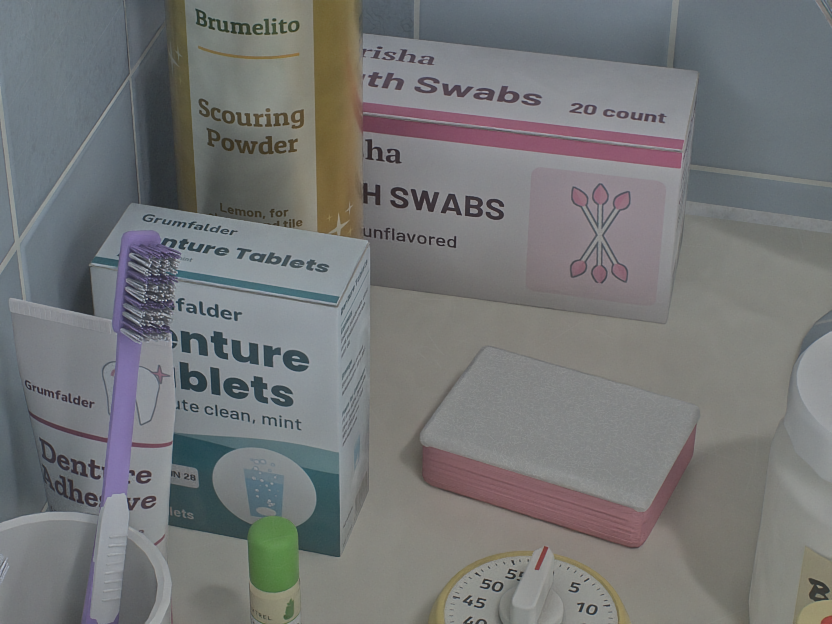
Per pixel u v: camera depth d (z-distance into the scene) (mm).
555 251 858
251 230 722
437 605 703
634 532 753
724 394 832
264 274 701
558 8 894
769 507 690
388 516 773
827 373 672
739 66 891
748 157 916
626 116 838
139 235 594
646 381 838
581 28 897
